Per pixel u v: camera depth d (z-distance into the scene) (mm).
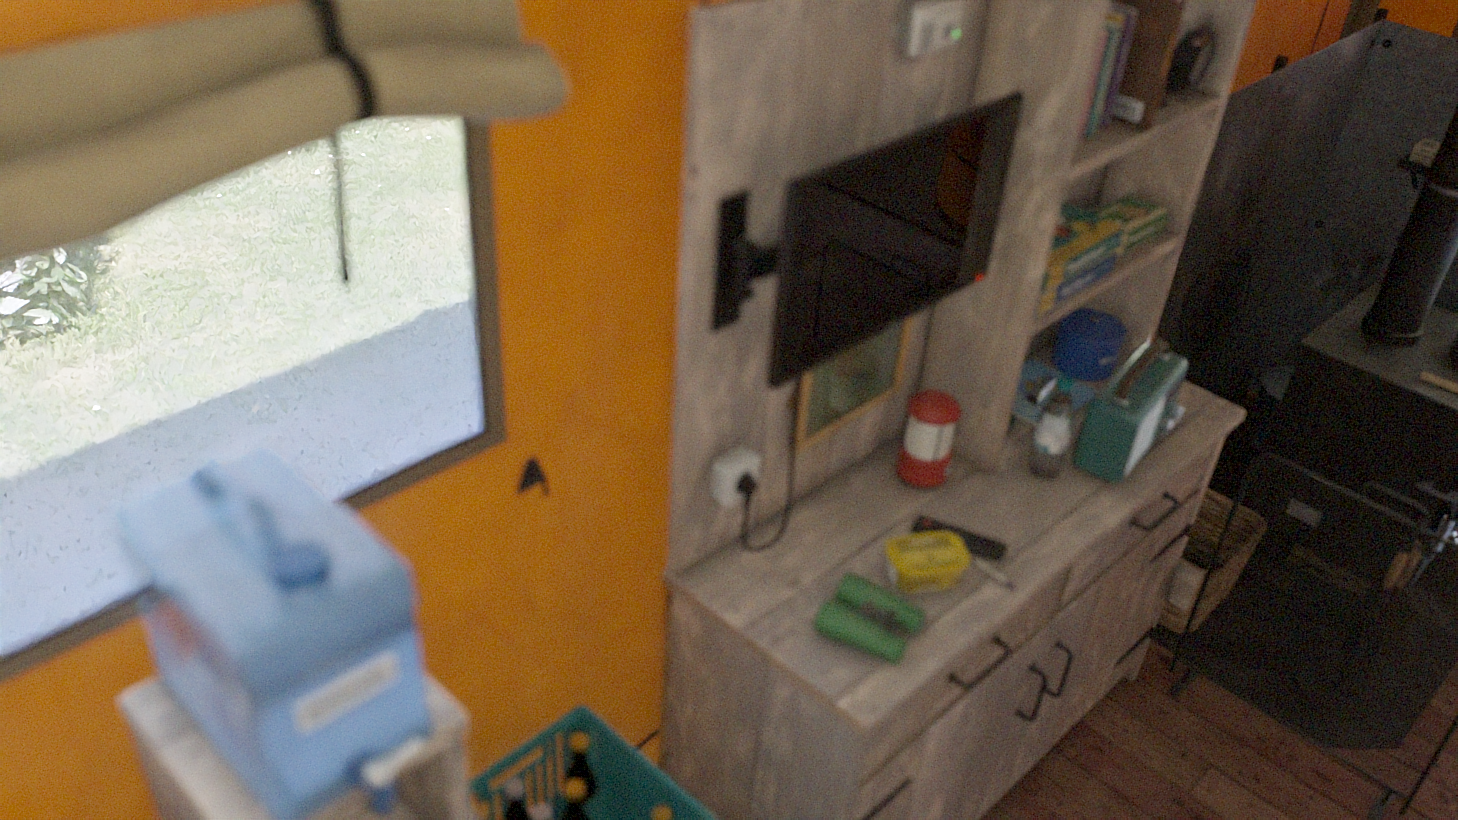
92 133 1166
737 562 2139
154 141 1139
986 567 2155
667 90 1714
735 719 2144
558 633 2113
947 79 2012
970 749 2367
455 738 1432
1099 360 2645
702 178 1685
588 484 1987
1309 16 3349
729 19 1582
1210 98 2349
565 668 2181
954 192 1954
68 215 1097
